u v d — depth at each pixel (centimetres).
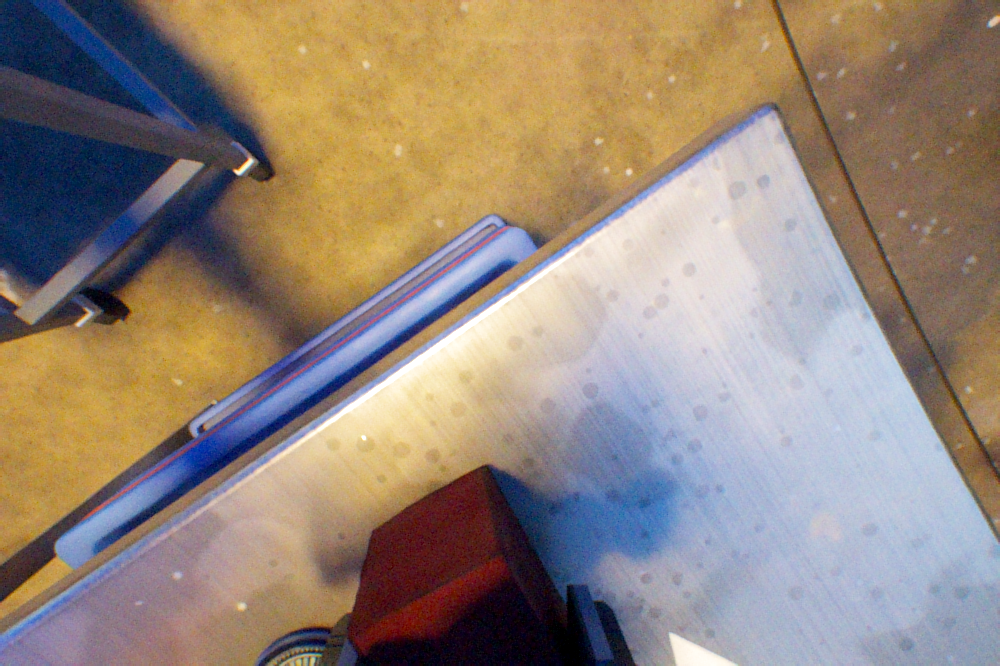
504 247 55.9
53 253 94.6
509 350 18.5
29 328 77.8
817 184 107.1
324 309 101.8
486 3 92.5
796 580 22.3
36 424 101.3
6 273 94.7
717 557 21.6
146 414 103.0
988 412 124.4
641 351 19.1
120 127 54.3
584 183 101.7
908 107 105.5
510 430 19.2
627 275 18.3
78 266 76.6
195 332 100.2
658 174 18.2
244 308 100.1
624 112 99.4
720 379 19.7
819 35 100.4
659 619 22.0
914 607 23.2
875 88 103.9
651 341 19.0
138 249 95.8
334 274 100.4
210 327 100.3
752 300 19.1
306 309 101.5
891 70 103.5
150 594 19.1
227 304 99.6
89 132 51.6
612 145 100.6
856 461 21.2
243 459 19.9
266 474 18.5
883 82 103.8
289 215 97.0
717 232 18.3
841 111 104.2
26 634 18.9
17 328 75.9
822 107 103.6
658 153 102.0
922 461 21.5
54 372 99.4
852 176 107.6
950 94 105.9
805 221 18.6
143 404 102.4
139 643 19.5
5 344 97.4
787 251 18.8
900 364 20.4
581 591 17.6
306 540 19.3
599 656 14.7
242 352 102.1
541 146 99.1
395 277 101.9
